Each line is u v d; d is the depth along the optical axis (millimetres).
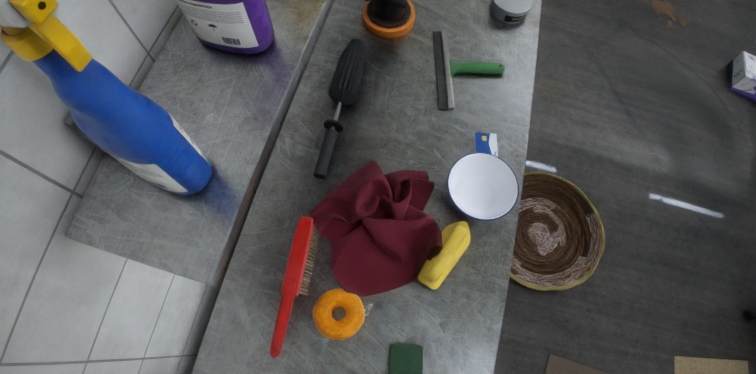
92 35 381
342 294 784
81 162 413
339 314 804
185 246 393
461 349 785
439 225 874
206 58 474
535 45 1059
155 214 403
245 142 435
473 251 856
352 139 943
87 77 259
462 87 1002
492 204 889
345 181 884
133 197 409
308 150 930
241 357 769
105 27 395
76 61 219
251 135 438
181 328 742
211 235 397
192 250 391
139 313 591
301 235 798
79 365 469
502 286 831
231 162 426
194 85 460
